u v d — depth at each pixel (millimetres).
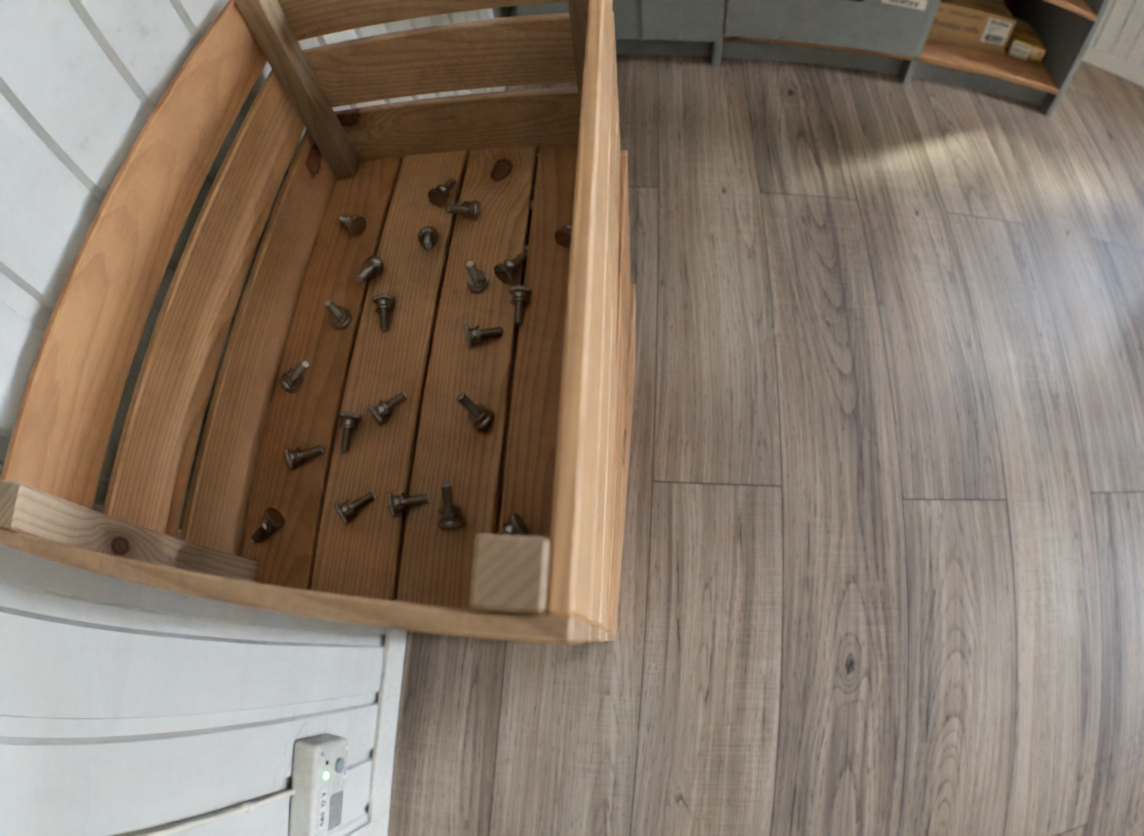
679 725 789
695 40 1200
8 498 209
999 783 681
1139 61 1146
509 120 524
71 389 266
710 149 1174
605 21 303
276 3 384
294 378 464
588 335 213
